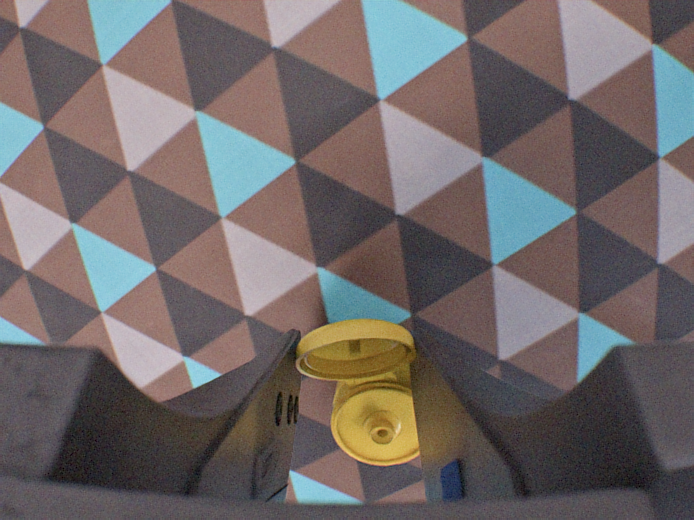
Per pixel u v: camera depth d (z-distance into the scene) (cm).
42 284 17.1
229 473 7.5
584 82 13.1
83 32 14.0
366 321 12.6
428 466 12.2
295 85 14.0
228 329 16.8
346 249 15.4
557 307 15.3
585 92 13.2
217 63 14.0
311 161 14.7
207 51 13.9
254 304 16.4
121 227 16.0
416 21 13.1
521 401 8.3
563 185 14.1
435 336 16.1
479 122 13.8
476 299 15.5
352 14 13.2
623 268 14.7
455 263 15.2
